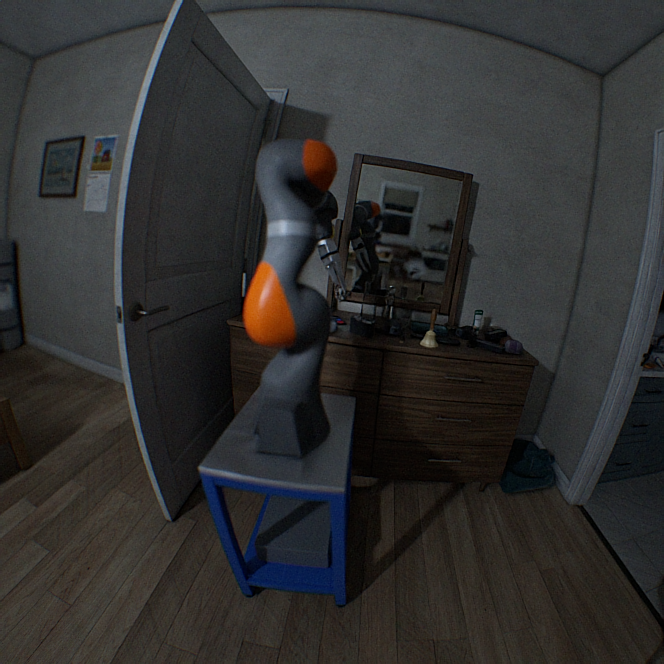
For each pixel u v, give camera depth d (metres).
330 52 1.300
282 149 0.623
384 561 0.936
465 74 1.427
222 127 0.955
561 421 1.670
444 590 0.839
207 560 0.688
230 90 0.918
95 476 0.735
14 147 0.875
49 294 1.220
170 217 0.786
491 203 1.593
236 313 1.440
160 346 0.813
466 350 1.251
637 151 1.251
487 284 1.678
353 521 1.110
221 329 1.287
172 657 0.310
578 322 1.686
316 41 1.271
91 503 0.611
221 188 1.084
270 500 0.872
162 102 0.578
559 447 1.625
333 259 1.082
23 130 0.874
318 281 1.550
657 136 1.089
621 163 1.383
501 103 1.486
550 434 1.756
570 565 0.968
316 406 0.745
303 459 0.658
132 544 0.578
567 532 1.170
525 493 1.458
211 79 0.767
